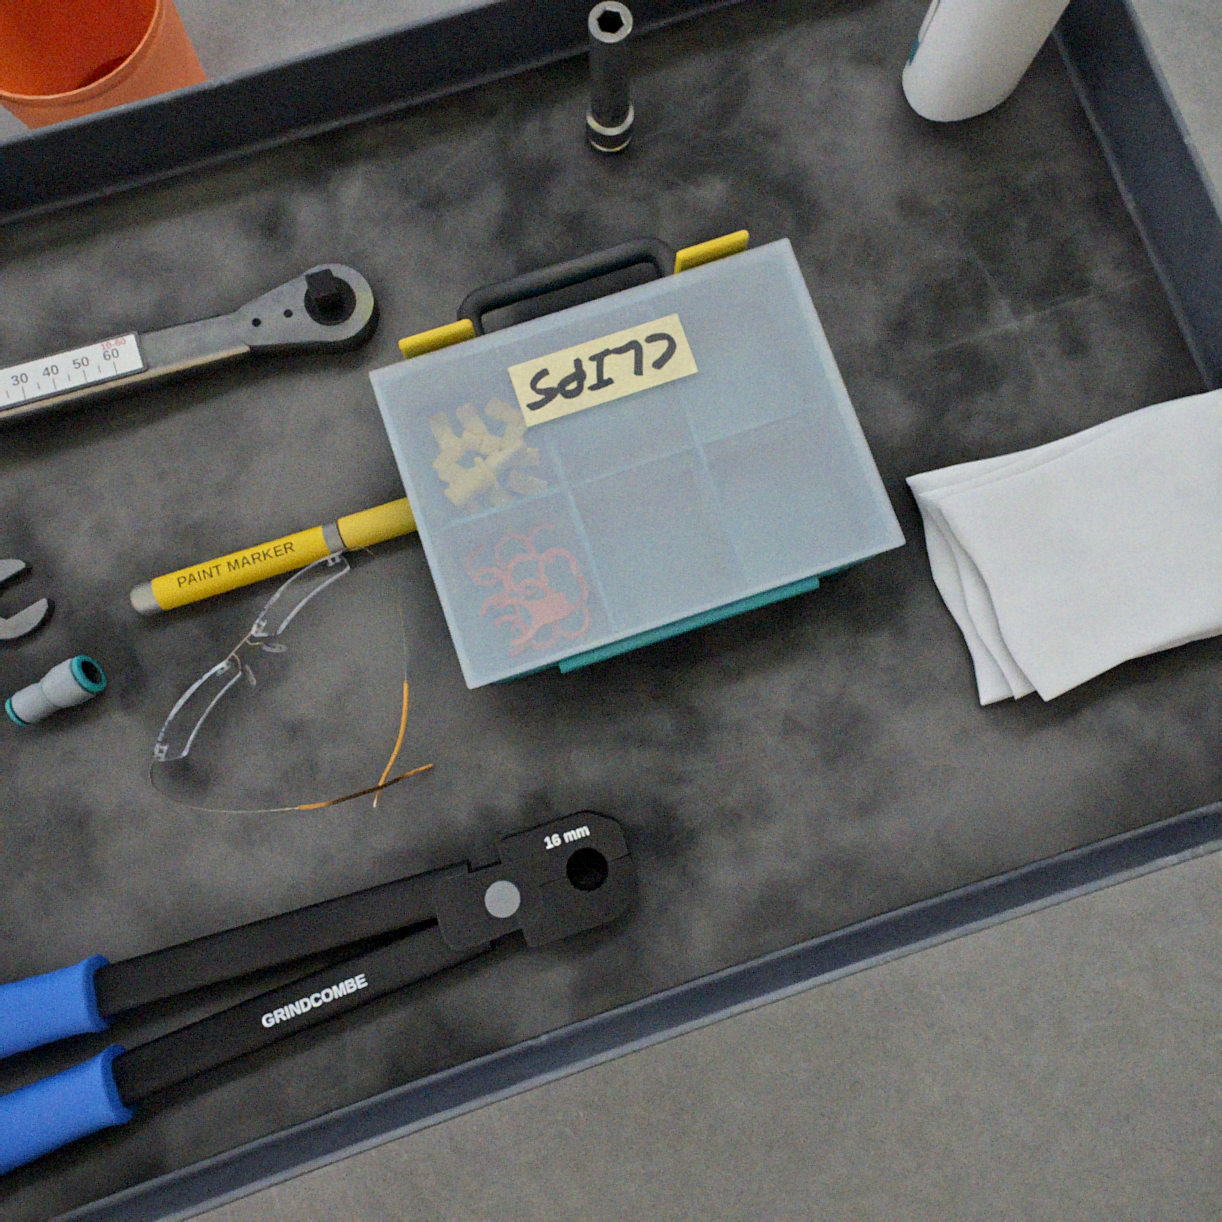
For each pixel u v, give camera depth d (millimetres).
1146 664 443
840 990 1224
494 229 477
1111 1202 1188
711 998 401
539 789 436
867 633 446
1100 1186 1190
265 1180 372
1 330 469
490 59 479
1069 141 482
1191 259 452
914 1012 1220
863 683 442
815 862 430
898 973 1227
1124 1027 1217
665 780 436
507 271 473
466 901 411
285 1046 420
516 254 475
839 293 471
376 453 460
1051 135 482
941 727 439
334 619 448
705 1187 1191
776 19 493
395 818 434
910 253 474
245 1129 415
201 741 440
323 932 411
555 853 414
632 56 490
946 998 1222
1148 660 443
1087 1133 1199
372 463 459
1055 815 433
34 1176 413
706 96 487
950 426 460
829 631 446
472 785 436
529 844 415
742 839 432
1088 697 441
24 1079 419
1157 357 465
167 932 427
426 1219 1187
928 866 430
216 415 463
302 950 410
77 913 429
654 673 443
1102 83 473
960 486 440
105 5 1329
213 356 450
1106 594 425
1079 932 1234
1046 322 468
